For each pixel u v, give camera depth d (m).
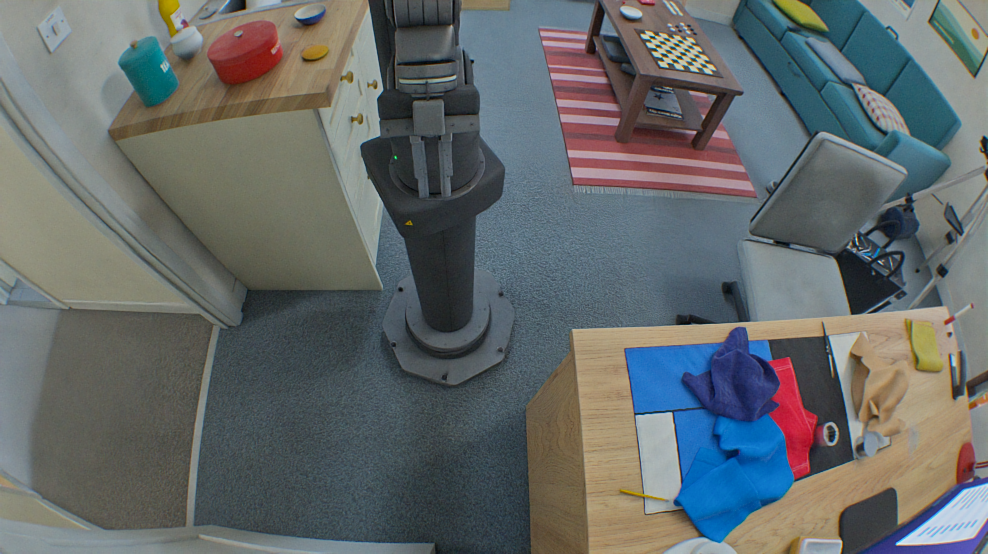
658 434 0.621
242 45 0.704
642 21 1.774
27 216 0.786
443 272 0.950
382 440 1.283
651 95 1.923
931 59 1.328
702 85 1.548
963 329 1.365
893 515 0.494
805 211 0.986
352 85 1.032
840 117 1.784
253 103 0.727
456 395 1.363
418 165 0.462
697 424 0.627
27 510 0.741
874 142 1.567
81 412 1.216
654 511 0.562
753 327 0.713
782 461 0.580
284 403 1.322
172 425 1.247
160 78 0.695
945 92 1.294
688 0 2.645
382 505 1.185
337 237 1.199
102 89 0.670
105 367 1.322
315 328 1.456
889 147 1.441
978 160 1.130
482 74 2.167
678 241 1.678
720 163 1.917
